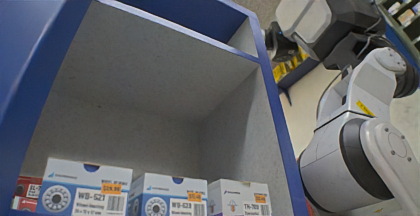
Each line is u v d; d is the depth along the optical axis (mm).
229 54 469
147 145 604
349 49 577
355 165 306
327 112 512
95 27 394
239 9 589
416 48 1589
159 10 572
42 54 177
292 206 332
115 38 419
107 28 398
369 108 417
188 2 557
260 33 577
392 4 1835
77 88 541
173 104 621
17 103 147
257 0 2455
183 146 658
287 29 752
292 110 3039
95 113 577
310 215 2230
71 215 211
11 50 149
